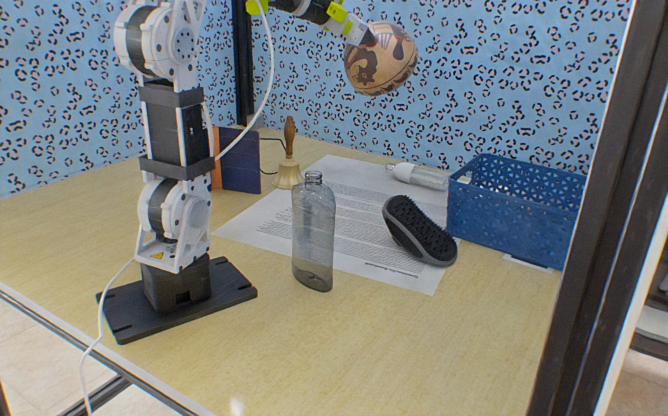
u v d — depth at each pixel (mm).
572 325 326
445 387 654
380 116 1381
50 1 1057
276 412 607
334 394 636
